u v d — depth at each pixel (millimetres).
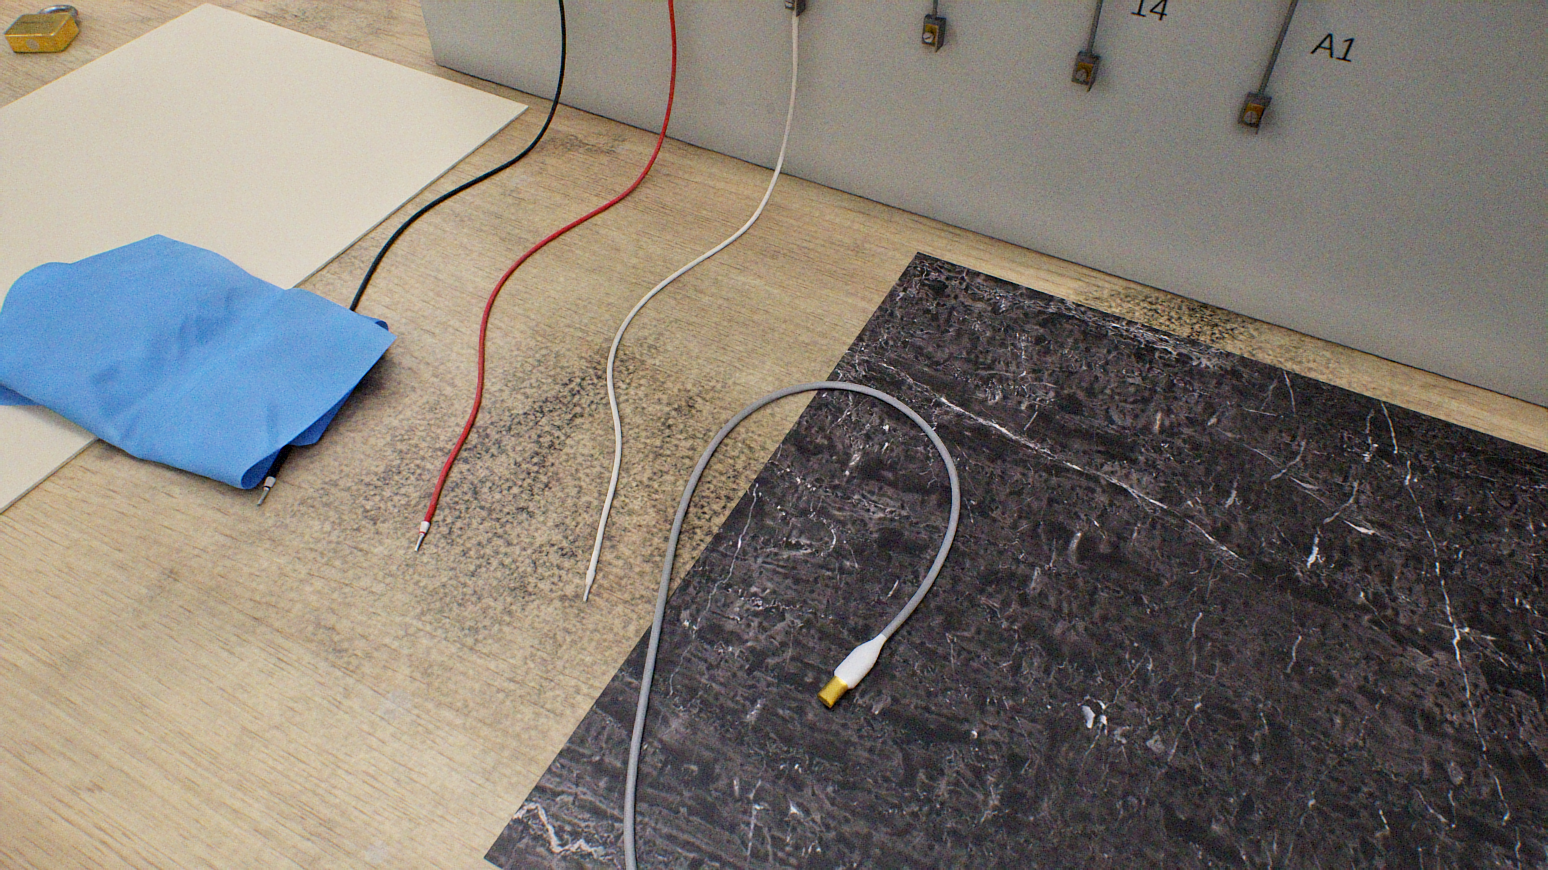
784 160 735
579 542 530
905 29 625
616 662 485
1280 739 460
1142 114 590
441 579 515
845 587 512
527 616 501
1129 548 527
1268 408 592
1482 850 428
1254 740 459
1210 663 484
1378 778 448
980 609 503
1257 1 525
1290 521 539
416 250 686
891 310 646
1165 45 560
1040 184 650
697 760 453
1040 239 677
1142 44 565
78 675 481
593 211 709
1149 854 427
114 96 804
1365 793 444
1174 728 463
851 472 560
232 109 793
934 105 649
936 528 535
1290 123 556
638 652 488
